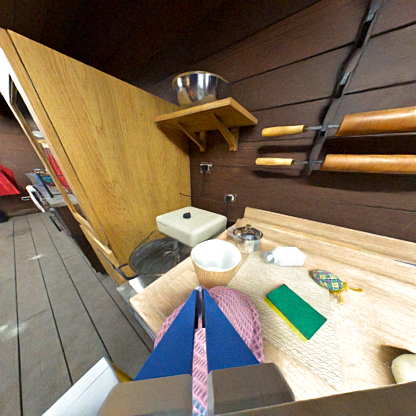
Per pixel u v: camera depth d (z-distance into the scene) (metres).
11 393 0.553
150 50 0.658
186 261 0.379
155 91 0.738
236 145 0.587
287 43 0.395
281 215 0.589
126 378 0.258
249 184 0.638
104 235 0.563
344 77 0.302
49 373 0.608
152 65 0.685
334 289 0.272
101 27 0.779
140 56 0.705
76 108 0.384
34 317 0.818
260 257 0.381
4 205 2.057
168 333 0.065
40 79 0.324
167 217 0.636
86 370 0.621
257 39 0.428
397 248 0.419
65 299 0.929
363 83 0.347
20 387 0.571
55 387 0.572
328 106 0.397
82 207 0.496
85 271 1.166
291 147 0.488
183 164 0.765
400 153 0.357
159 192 0.703
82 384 0.194
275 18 0.389
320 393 0.158
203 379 0.129
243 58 0.466
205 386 0.130
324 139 0.414
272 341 0.200
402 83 0.318
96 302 0.917
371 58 0.327
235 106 0.374
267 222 0.641
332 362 0.180
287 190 0.553
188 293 0.272
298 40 0.381
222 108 0.381
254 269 0.336
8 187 1.950
